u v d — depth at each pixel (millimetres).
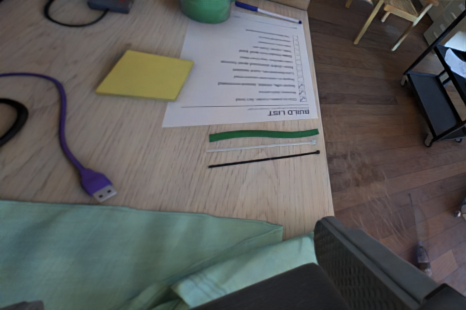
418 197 1238
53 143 226
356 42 1827
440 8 3073
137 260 207
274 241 262
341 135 1226
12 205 191
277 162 324
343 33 1844
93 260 195
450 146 1659
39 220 193
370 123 1390
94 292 186
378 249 96
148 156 256
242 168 297
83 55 283
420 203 1220
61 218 200
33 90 241
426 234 1126
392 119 1515
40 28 277
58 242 192
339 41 1748
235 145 309
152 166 253
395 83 1790
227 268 220
